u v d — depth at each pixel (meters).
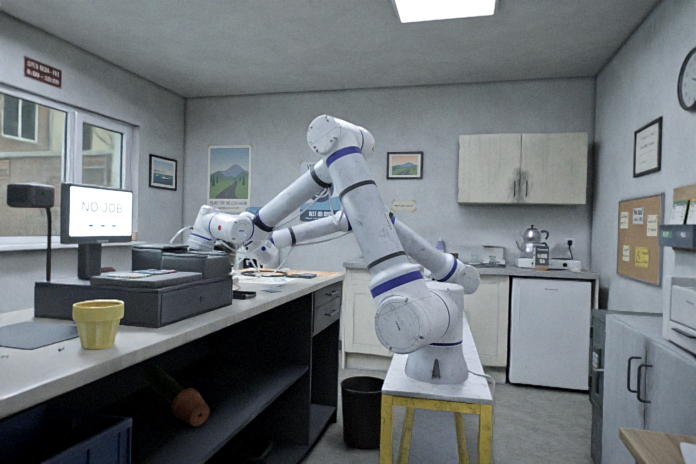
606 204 3.508
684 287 1.392
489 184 3.818
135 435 1.493
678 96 2.277
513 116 4.055
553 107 3.972
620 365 1.773
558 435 2.699
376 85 4.291
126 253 4.095
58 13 2.960
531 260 3.635
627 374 1.582
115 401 1.771
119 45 3.473
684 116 2.286
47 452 1.311
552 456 2.444
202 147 4.839
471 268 2.369
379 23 2.987
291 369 2.218
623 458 1.713
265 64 3.804
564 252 3.952
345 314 3.844
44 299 1.318
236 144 4.739
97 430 1.521
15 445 1.221
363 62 3.701
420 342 1.189
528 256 3.692
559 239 3.962
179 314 1.314
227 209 4.765
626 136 3.110
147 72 4.085
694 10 2.214
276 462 2.119
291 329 2.305
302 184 1.644
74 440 1.282
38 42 3.204
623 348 1.745
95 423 1.573
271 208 1.727
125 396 1.824
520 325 3.479
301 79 4.171
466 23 2.955
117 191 1.482
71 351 0.991
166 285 1.280
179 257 1.492
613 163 3.368
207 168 4.824
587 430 2.777
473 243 4.143
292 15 2.905
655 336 1.551
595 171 3.831
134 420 1.605
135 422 1.589
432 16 2.791
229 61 3.756
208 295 1.462
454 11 2.720
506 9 2.754
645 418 1.521
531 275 3.437
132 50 3.568
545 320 3.435
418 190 4.267
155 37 3.306
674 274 2.347
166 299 1.255
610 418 1.873
